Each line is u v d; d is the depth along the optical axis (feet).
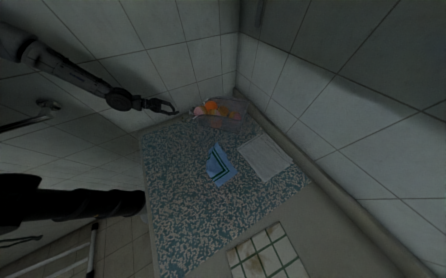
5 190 0.856
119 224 3.507
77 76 0.830
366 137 0.785
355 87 0.728
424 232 0.733
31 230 2.462
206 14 1.165
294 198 1.215
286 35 0.958
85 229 3.460
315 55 0.841
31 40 0.675
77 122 1.343
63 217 1.183
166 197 1.253
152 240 1.054
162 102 1.275
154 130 1.810
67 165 1.702
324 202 1.186
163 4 0.982
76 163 1.749
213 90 1.946
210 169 1.344
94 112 1.348
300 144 1.329
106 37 0.970
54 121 1.233
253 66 1.464
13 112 1.041
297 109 1.167
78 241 3.305
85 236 3.366
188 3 1.048
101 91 0.947
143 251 3.145
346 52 0.698
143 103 1.172
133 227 3.455
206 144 1.630
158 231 1.088
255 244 1.009
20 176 0.940
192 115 1.980
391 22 0.532
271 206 1.177
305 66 0.931
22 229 2.300
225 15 1.246
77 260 3.081
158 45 1.169
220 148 1.463
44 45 0.710
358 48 0.650
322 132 1.040
